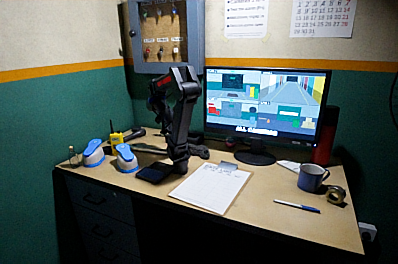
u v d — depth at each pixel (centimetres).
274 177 91.4
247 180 89.4
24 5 83.6
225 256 143.9
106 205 101.8
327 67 96.3
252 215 71.3
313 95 85.9
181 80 75.7
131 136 130.4
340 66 94.1
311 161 100.1
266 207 74.6
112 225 105.7
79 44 108.5
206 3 108.4
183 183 88.3
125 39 135.1
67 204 115.6
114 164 104.7
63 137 108.4
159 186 87.5
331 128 90.4
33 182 97.8
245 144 120.4
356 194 109.4
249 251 146.9
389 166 98.7
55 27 96.3
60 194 111.1
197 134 124.1
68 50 103.8
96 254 124.0
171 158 92.8
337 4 86.8
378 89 90.9
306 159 104.9
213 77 100.6
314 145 92.2
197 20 104.5
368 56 88.6
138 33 120.0
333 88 98.1
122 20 131.2
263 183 87.7
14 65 84.3
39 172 99.8
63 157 109.9
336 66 94.7
